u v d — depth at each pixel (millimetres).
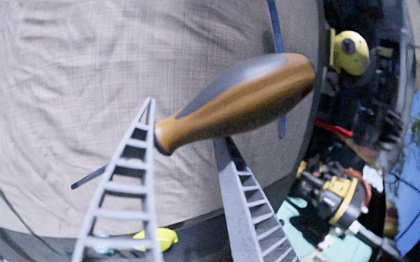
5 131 53
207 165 250
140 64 146
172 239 269
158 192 219
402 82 1030
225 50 191
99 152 153
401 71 983
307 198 1368
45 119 99
